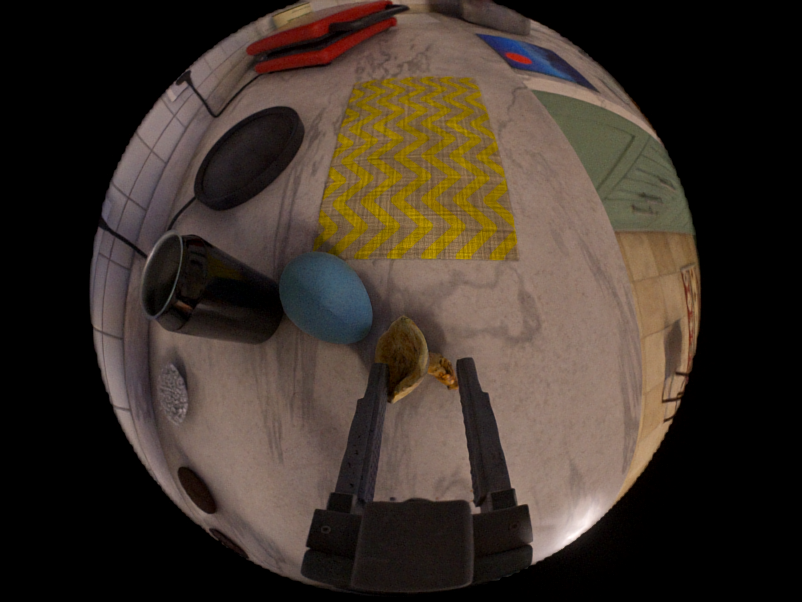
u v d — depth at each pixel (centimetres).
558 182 21.4
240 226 24.9
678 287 89.6
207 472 17.9
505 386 17.6
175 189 29.3
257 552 14.1
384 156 24.3
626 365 16.0
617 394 15.5
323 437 18.2
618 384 15.7
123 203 17.9
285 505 16.6
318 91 30.6
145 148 19.5
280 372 20.0
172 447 19.0
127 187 18.0
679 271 91.6
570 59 30.8
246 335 17.1
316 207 23.8
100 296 14.0
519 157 22.7
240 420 19.3
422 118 25.4
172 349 22.3
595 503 12.1
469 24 37.2
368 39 36.3
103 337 13.8
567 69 28.1
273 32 25.5
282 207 24.5
